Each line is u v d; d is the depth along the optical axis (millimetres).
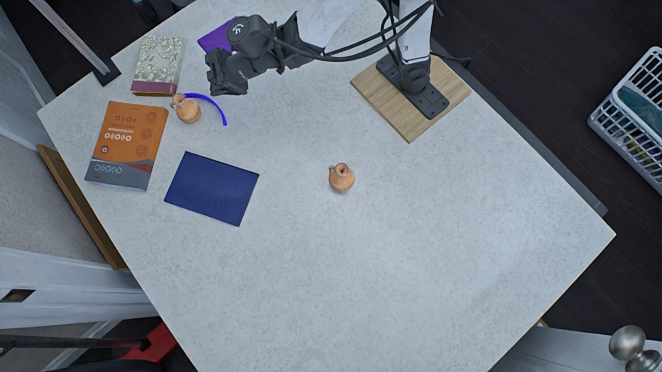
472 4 1929
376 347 768
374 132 900
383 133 899
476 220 839
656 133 1564
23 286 645
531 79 1801
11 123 1064
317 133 901
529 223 835
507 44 1858
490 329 774
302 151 889
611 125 1600
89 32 1916
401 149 888
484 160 878
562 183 860
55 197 1035
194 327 782
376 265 815
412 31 683
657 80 1633
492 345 765
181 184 859
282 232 837
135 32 1908
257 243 831
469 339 769
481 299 791
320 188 864
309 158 884
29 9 1977
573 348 814
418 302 792
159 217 849
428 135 897
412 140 880
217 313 790
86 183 874
